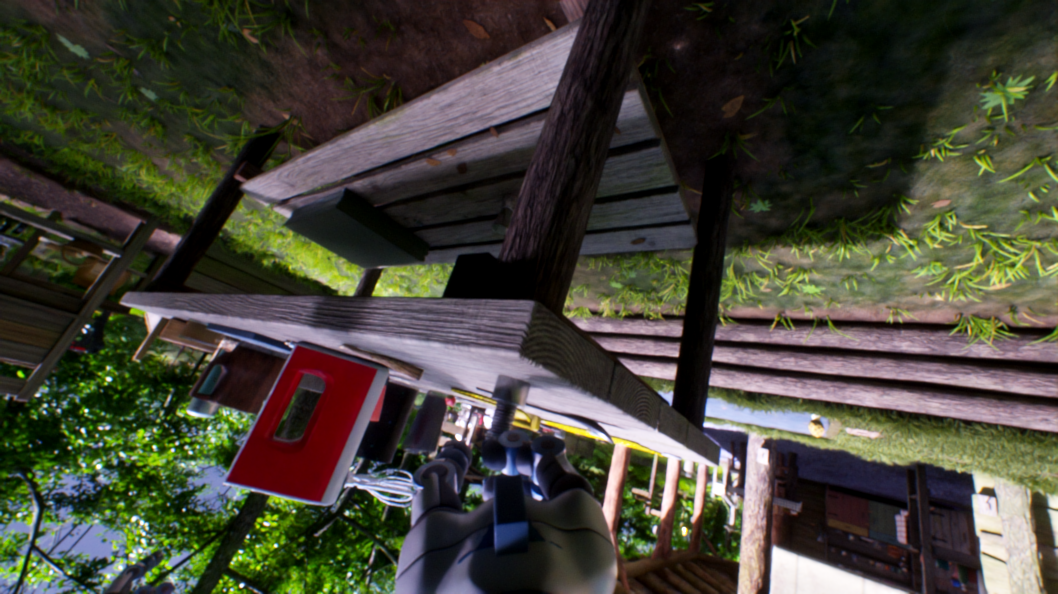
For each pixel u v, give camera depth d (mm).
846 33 647
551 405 468
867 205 974
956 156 794
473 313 261
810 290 1407
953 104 704
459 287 343
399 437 989
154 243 3768
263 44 1004
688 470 12497
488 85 629
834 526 7855
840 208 1007
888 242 1076
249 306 509
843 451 4279
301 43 977
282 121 1311
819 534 8007
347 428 532
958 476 3848
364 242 1256
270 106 1251
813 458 5429
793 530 8514
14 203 3776
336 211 1087
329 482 510
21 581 9078
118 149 1872
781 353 1604
